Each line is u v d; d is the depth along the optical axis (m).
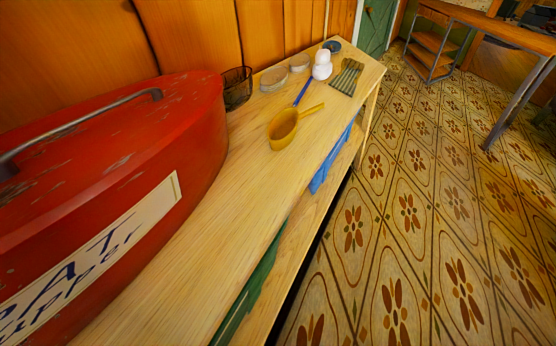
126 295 0.229
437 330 0.605
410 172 0.910
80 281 0.196
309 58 0.591
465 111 1.375
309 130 0.386
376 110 1.212
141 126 0.218
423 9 1.621
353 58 0.682
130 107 0.237
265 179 0.306
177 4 0.341
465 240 0.759
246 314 0.423
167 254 0.247
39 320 0.189
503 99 1.622
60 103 0.294
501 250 0.767
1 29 0.248
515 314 0.666
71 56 0.284
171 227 0.249
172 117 0.229
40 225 0.163
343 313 0.590
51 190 0.176
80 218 0.176
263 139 0.359
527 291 0.709
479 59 2.332
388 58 1.908
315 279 0.623
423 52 1.788
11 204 0.171
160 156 0.204
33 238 0.161
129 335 0.214
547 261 0.784
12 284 0.167
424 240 0.730
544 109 1.354
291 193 0.295
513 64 2.396
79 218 0.175
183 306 0.223
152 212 0.221
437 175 0.926
